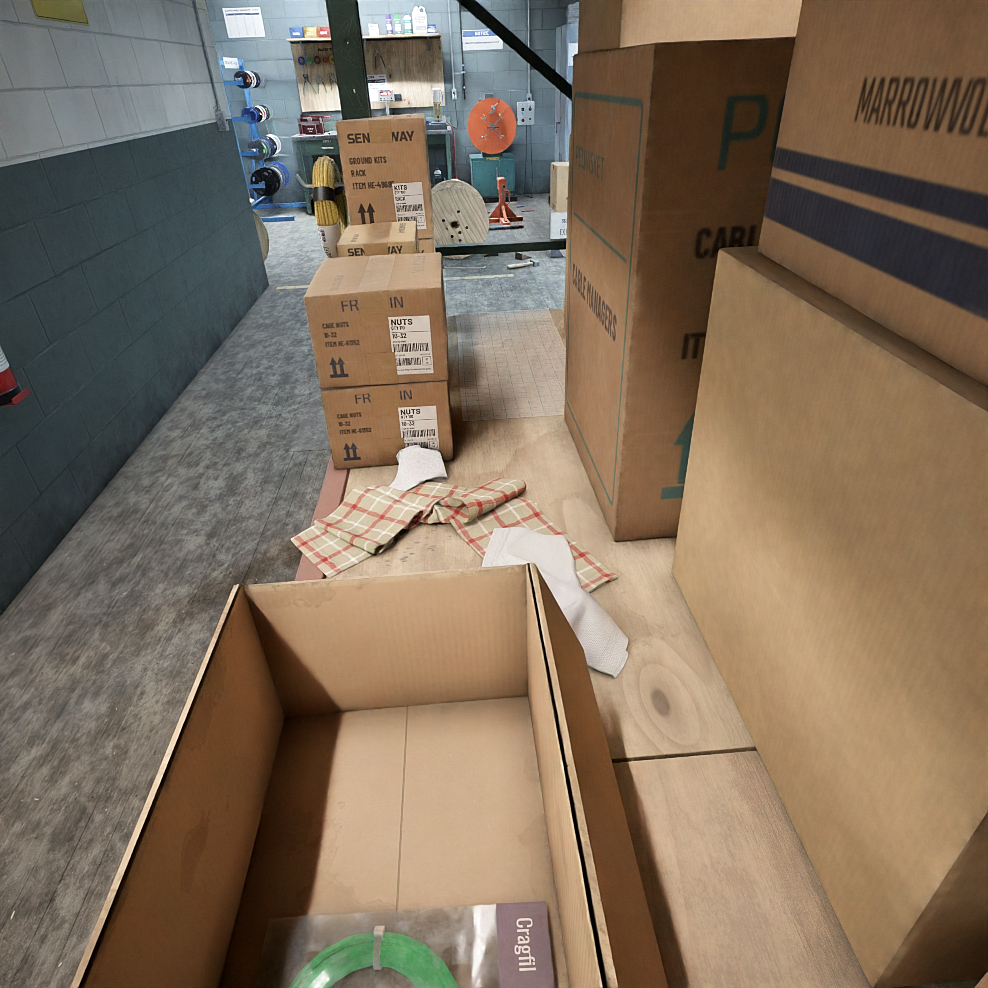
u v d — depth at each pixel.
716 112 0.680
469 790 0.640
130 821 1.500
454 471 1.172
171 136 3.677
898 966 0.477
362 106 1.640
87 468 2.636
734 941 0.531
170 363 3.456
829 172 0.513
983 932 0.456
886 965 0.478
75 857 1.435
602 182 0.877
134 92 3.274
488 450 1.232
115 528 2.496
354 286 1.054
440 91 8.177
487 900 0.555
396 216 1.576
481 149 8.087
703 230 0.743
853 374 0.462
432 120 8.333
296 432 3.124
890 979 0.489
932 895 0.423
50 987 1.230
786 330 0.551
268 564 2.277
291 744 0.692
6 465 2.177
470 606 0.654
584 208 0.995
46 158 2.515
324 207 1.678
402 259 1.192
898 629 0.434
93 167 2.843
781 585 0.593
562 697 0.501
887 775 0.458
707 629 0.789
